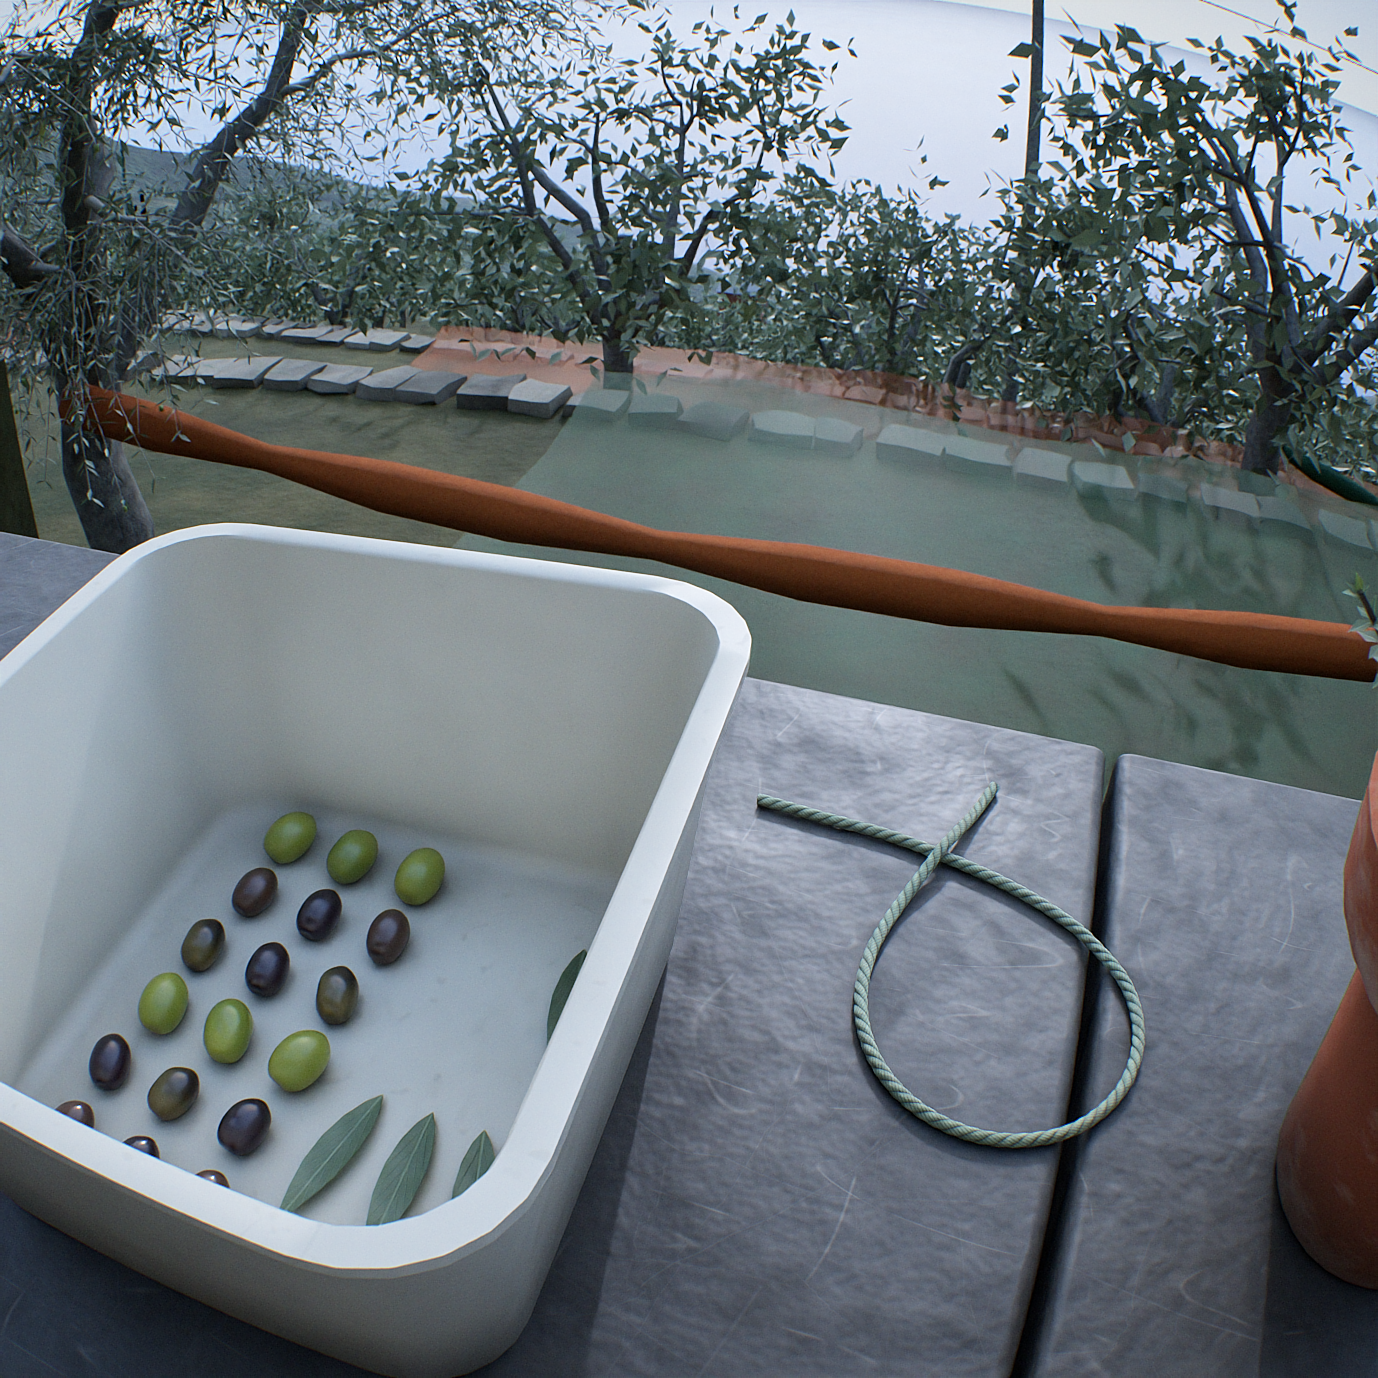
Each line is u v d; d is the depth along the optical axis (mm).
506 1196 186
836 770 457
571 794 389
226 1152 303
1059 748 467
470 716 386
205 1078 324
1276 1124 306
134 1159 185
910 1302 271
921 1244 287
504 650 371
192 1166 297
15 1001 312
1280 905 387
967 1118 322
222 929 366
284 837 398
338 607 381
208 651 396
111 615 356
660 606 349
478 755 392
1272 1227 273
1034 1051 341
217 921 366
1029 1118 320
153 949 367
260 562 381
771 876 409
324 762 412
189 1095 309
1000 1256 281
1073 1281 271
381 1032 344
